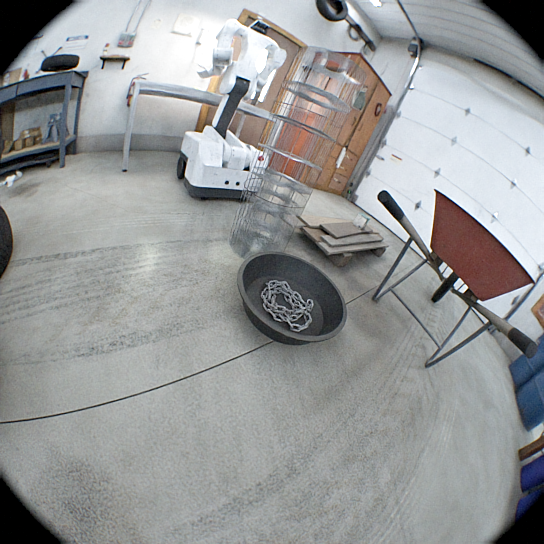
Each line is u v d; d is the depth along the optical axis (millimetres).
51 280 400
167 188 1168
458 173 1845
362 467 376
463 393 720
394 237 2664
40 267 396
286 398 496
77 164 1027
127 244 677
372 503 283
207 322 589
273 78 1918
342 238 1215
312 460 375
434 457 411
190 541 137
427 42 1133
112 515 108
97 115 1104
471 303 732
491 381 913
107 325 429
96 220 690
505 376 1083
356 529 217
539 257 1094
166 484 228
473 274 632
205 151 973
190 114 1795
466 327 1436
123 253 636
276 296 781
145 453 261
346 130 2274
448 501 243
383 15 1065
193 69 1366
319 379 577
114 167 1178
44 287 370
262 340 617
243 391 471
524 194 1124
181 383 422
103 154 1346
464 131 1547
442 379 758
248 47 772
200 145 941
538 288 1157
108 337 409
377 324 903
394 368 717
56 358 282
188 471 272
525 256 1283
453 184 1950
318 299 843
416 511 241
